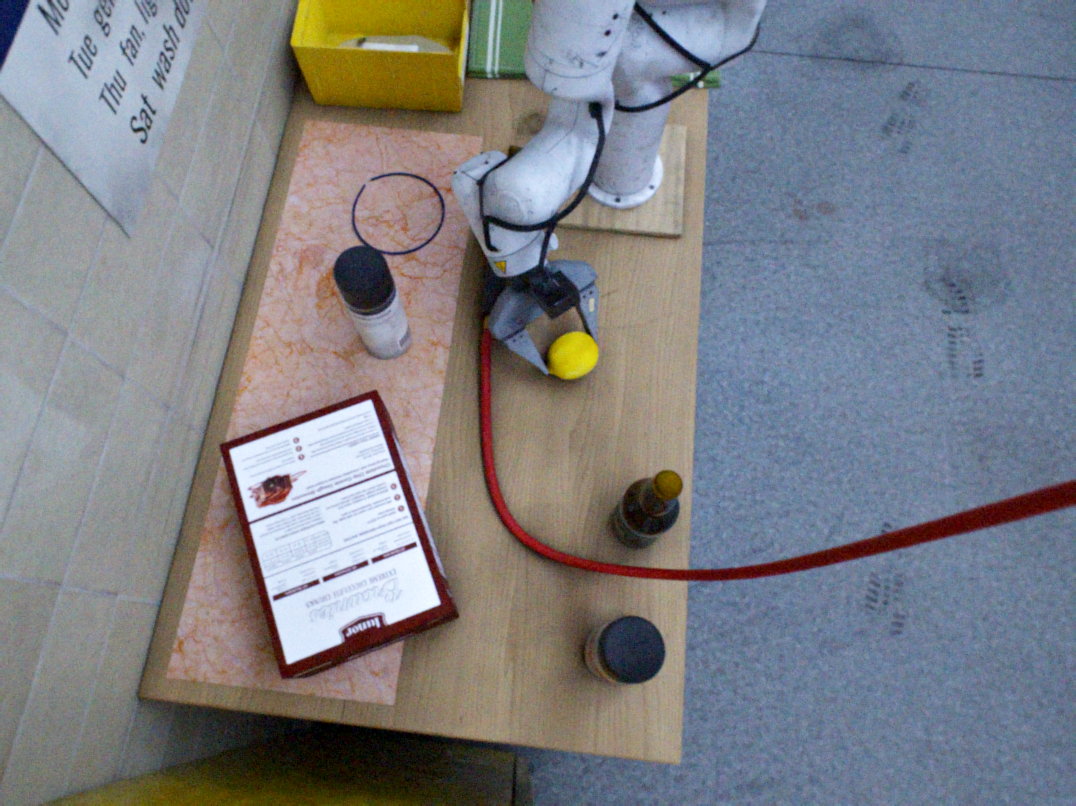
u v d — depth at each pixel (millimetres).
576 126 844
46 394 698
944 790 1695
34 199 654
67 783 798
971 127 2280
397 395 1041
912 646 1795
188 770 1012
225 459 908
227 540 976
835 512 1899
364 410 929
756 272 2118
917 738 1730
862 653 1790
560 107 840
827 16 2418
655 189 1126
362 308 910
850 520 1892
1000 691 1763
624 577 963
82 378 748
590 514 989
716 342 2049
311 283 1096
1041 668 1780
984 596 1833
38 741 740
